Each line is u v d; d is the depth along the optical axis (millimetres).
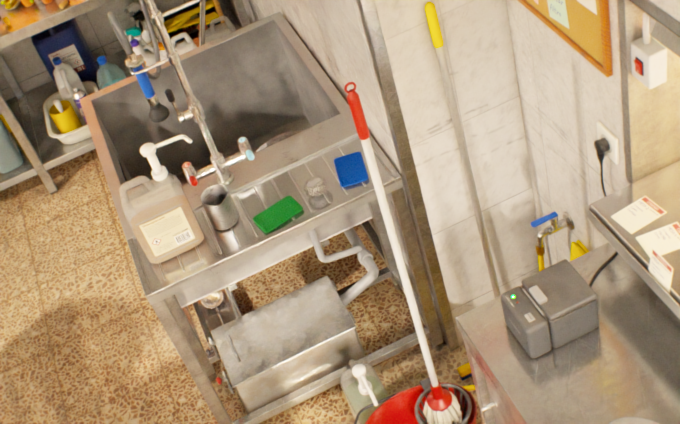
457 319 2460
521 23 2626
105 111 3680
